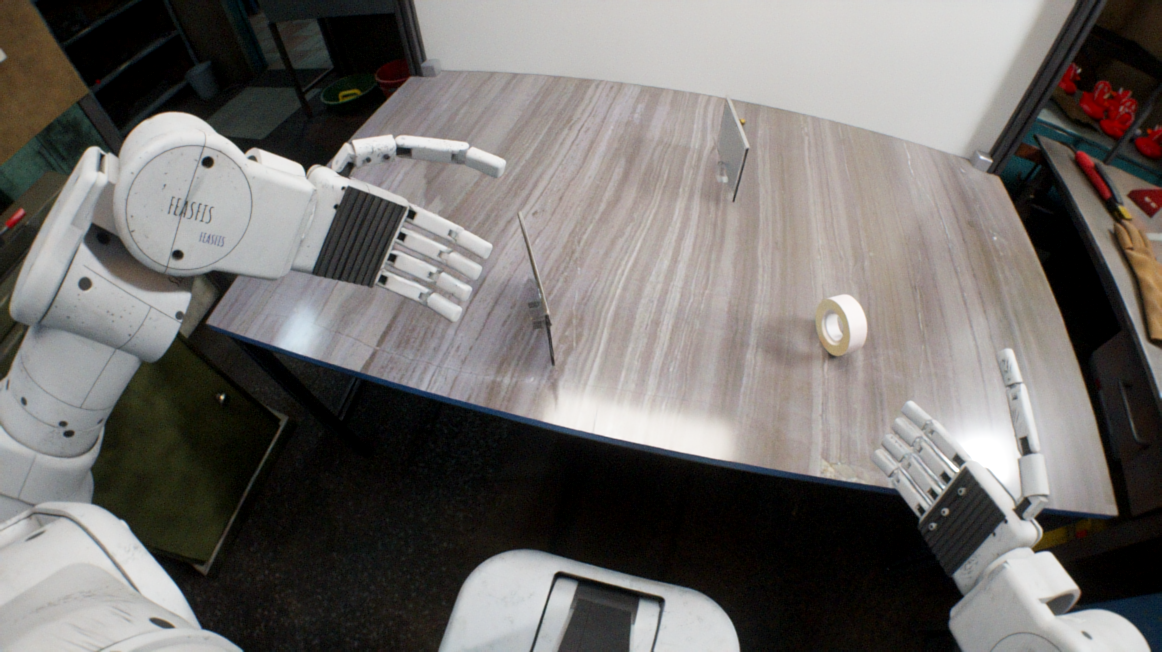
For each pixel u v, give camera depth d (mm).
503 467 1278
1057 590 201
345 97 2506
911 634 949
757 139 955
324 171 304
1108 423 957
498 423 1353
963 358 635
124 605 89
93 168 175
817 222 807
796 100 1003
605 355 661
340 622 1023
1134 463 508
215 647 98
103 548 129
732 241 780
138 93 2643
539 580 775
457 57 1134
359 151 310
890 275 735
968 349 644
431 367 655
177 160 189
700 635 710
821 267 746
